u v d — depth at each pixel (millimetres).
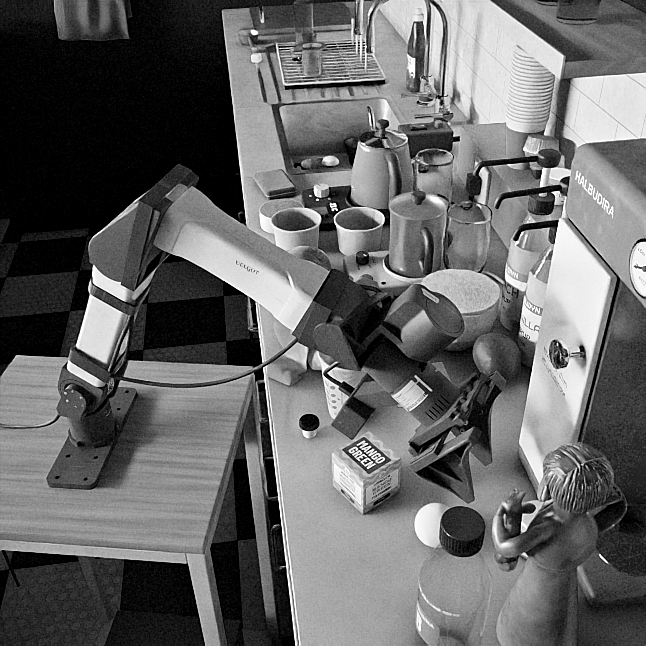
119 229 798
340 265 1423
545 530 677
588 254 743
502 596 845
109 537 955
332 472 1001
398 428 1065
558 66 962
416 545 903
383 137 1493
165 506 994
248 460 1325
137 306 888
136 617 1579
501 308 1241
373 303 810
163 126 3265
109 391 1022
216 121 3285
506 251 1449
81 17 2888
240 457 2287
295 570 879
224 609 1870
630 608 829
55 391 1187
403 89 2204
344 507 953
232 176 3445
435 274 1209
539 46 1013
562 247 801
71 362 970
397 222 1285
